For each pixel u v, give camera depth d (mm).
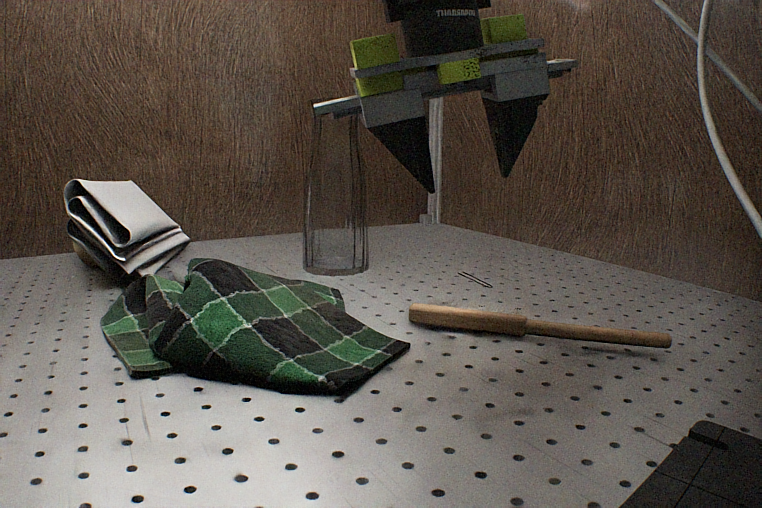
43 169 649
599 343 375
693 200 531
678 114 535
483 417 273
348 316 400
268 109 810
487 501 200
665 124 554
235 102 780
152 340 344
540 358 352
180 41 717
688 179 534
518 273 604
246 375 308
